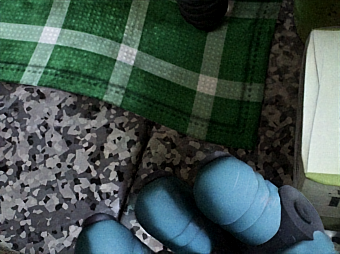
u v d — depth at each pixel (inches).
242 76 11.52
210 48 11.85
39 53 12.33
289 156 10.89
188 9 11.13
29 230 11.07
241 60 11.65
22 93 12.12
